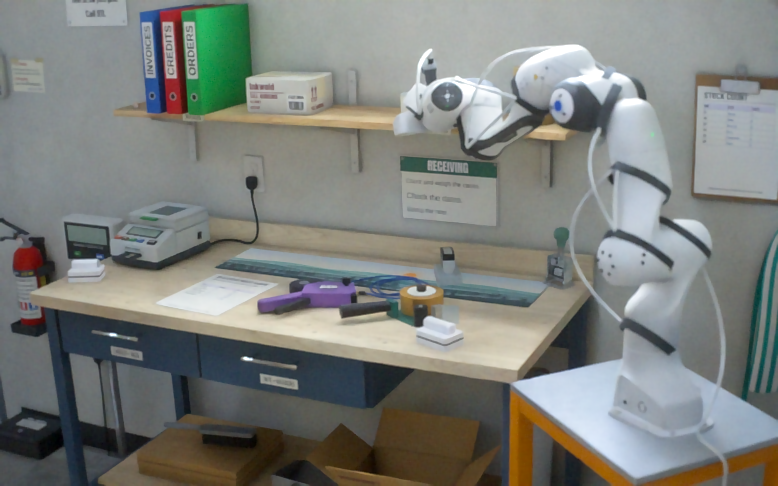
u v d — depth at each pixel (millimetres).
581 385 2257
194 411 3659
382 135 3052
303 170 3198
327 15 3021
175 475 3159
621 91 2080
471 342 2484
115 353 2884
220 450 3202
